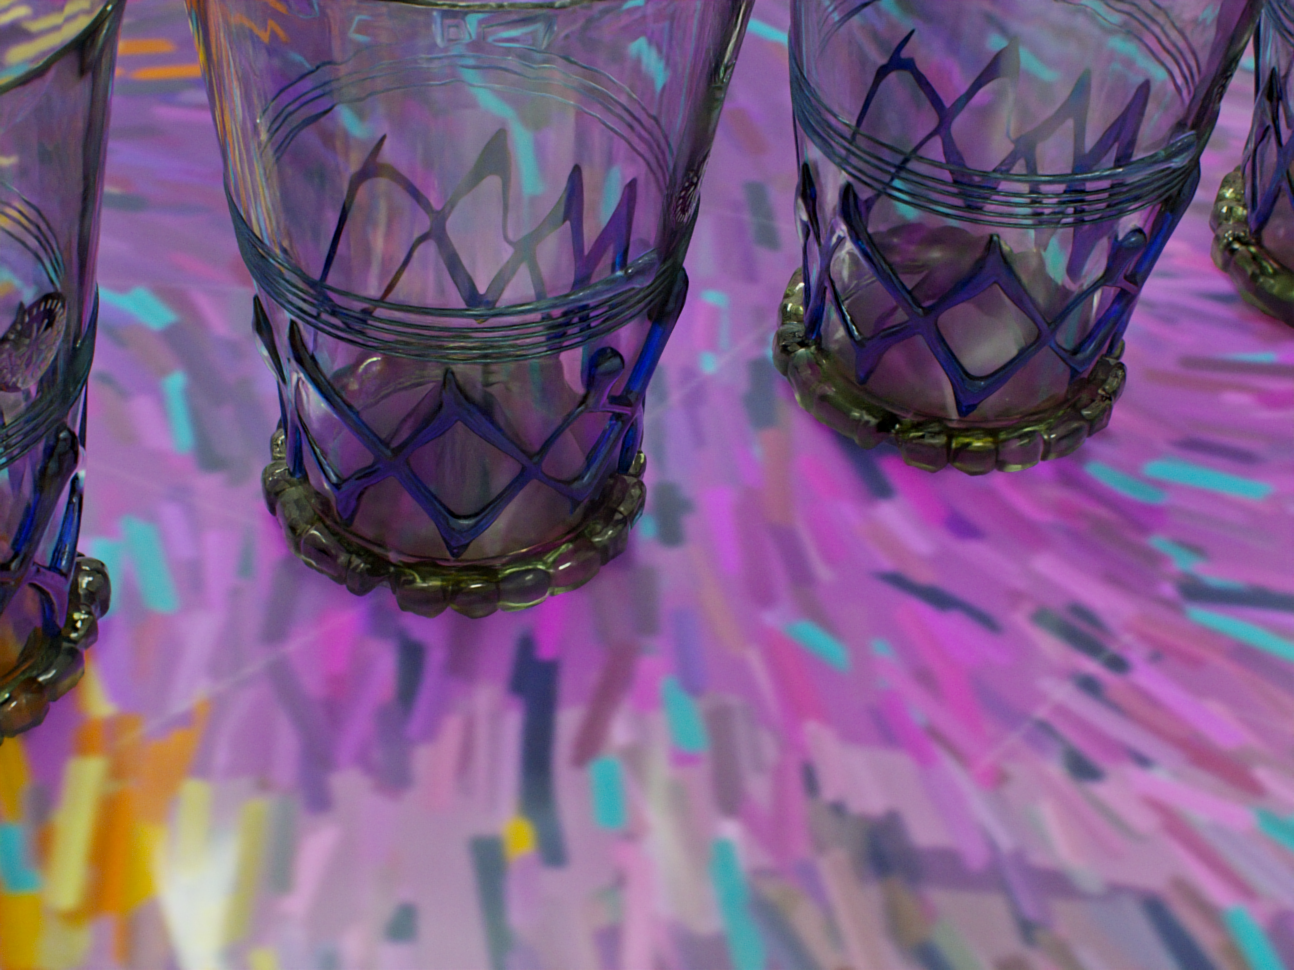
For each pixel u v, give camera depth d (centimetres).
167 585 42.9
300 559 43.5
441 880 38.5
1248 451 47.5
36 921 37.4
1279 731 42.1
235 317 48.4
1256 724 42.2
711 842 39.5
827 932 38.3
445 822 39.4
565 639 42.6
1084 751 41.5
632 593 43.5
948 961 38.1
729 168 53.2
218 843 38.8
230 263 49.6
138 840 38.7
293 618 42.5
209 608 42.5
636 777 40.4
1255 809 40.8
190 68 54.6
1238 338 50.1
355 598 42.9
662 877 38.9
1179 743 41.7
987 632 43.4
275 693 41.2
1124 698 42.4
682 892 38.7
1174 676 42.9
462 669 41.9
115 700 40.8
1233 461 47.2
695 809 39.9
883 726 41.6
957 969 38.0
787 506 45.4
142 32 55.6
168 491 44.6
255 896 38.1
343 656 41.9
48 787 39.4
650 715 41.4
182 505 44.4
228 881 38.2
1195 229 52.7
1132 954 38.4
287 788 39.7
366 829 39.2
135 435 45.6
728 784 40.4
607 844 39.3
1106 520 45.7
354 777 40.0
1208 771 41.3
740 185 52.8
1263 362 49.5
